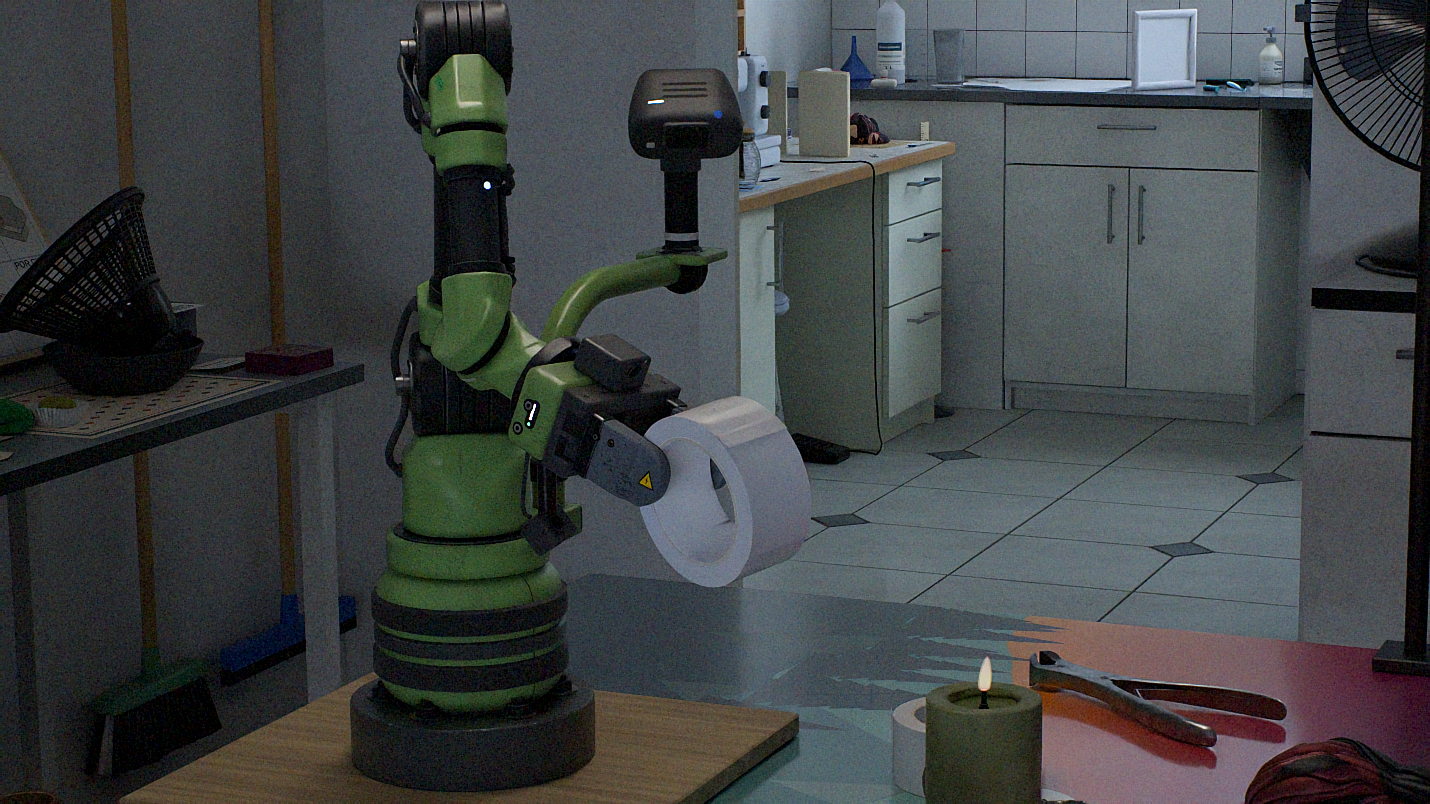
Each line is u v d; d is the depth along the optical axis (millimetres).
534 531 1814
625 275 2252
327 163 4856
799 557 6097
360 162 4832
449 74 1832
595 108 4633
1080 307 7621
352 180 4844
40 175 4129
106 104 4265
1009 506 6568
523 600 1984
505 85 1858
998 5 8103
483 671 1974
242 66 4596
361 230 4854
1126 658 2354
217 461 4603
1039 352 7690
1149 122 7456
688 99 2241
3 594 4112
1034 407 7776
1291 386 7900
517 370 1773
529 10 4651
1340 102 4140
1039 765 1803
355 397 4917
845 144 7050
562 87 4651
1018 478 6876
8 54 4044
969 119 7656
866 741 2135
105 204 3558
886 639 2421
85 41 4208
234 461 4649
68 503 4241
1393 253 3918
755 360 6370
